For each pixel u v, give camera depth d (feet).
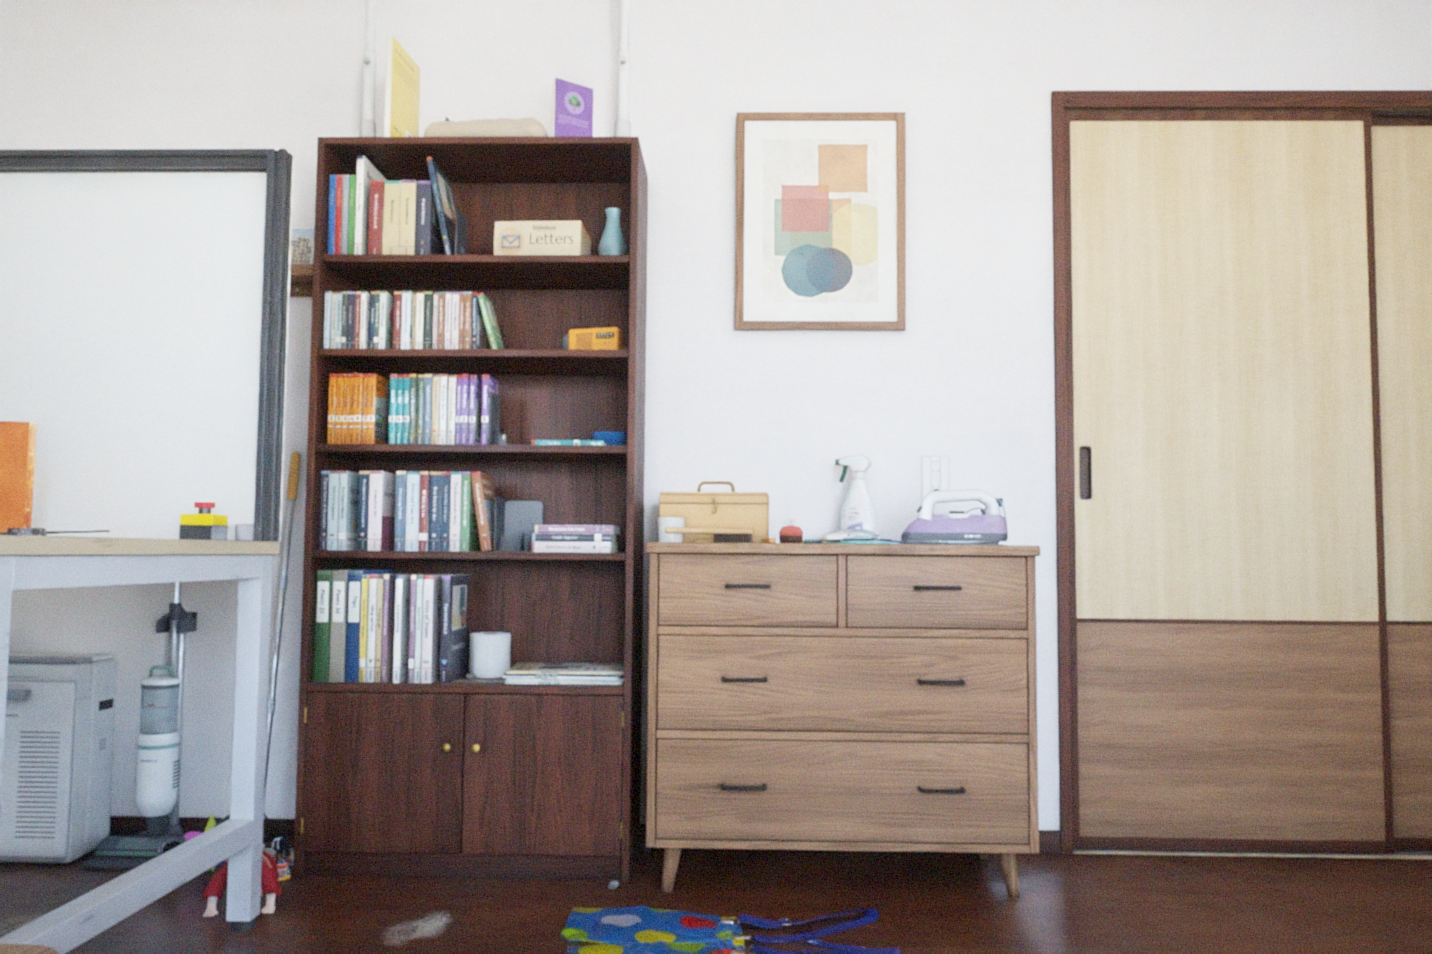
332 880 8.384
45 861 8.710
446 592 8.692
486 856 8.508
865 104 9.801
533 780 8.476
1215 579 9.482
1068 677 9.389
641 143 9.826
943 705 8.085
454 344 8.846
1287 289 9.632
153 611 9.653
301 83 9.937
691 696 8.133
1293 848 9.314
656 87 9.856
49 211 7.818
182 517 7.226
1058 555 9.459
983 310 9.654
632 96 9.856
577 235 8.938
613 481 9.573
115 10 10.024
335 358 8.889
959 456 9.575
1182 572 9.493
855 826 8.042
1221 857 9.247
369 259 8.801
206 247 7.762
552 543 8.712
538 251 8.948
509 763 8.489
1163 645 9.454
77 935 5.377
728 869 8.768
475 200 9.767
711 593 8.179
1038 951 7.015
